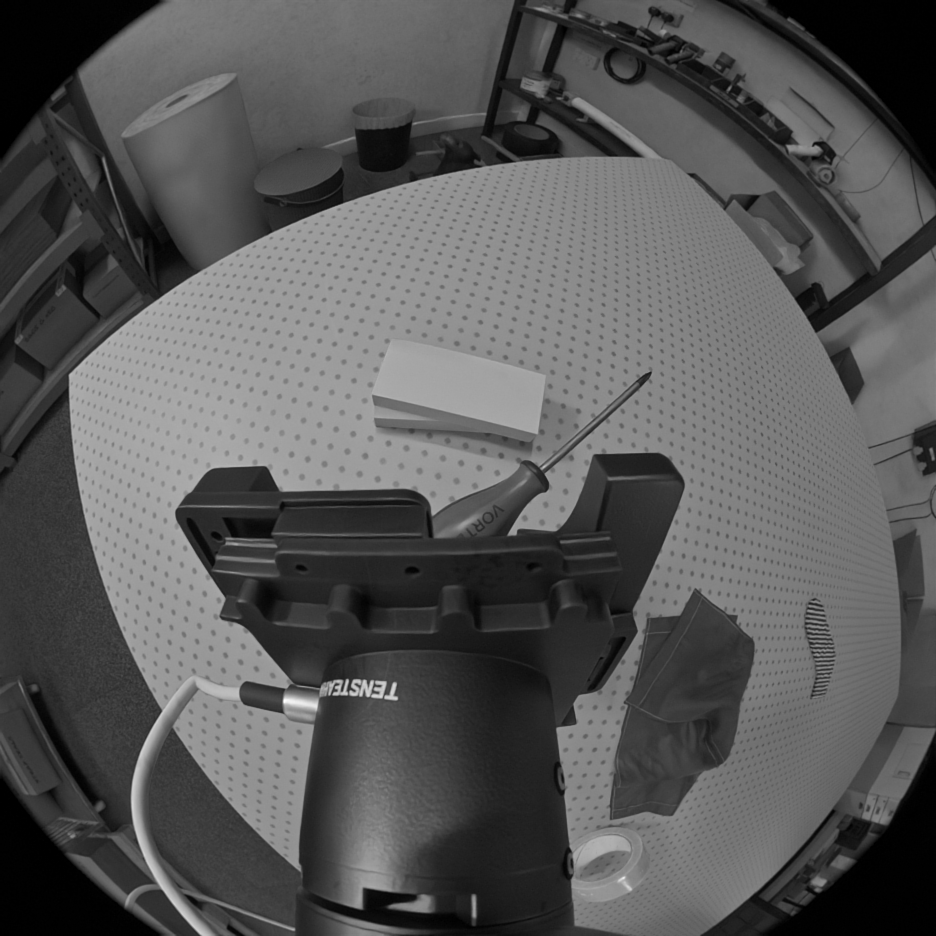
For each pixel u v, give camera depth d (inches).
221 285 15.39
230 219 38.95
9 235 11.49
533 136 60.91
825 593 16.29
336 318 15.68
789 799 12.36
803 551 16.58
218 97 20.76
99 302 32.83
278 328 15.23
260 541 2.83
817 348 21.40
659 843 11.51
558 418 15.94
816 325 31.09
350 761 2.01
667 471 3.03
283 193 35.13
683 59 21.00
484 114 59.18
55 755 17.32
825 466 18.44
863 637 16.22
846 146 14.54
